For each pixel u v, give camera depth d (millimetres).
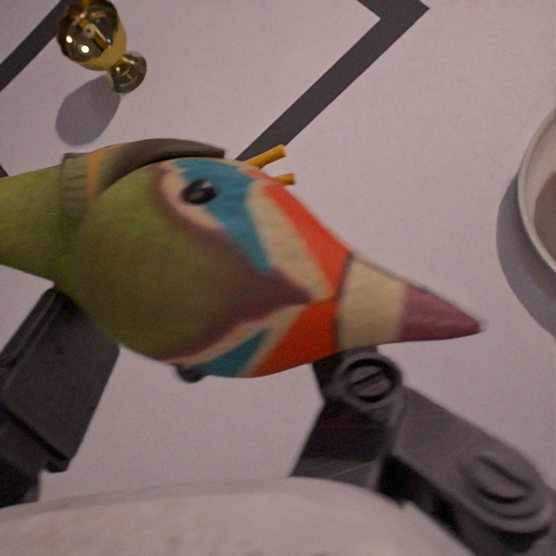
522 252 363
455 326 53
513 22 404
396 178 405
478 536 63
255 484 51
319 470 63
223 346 57
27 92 560
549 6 399
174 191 61
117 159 87
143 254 57
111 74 508
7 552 52
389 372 75
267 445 390
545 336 347
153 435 423
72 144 525
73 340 118
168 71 506
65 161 114
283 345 57
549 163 360
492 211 376
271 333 56
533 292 356
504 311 358
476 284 368
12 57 577
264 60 472
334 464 64
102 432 439
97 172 95
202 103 484
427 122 408
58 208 113
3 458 95
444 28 421
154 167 75
